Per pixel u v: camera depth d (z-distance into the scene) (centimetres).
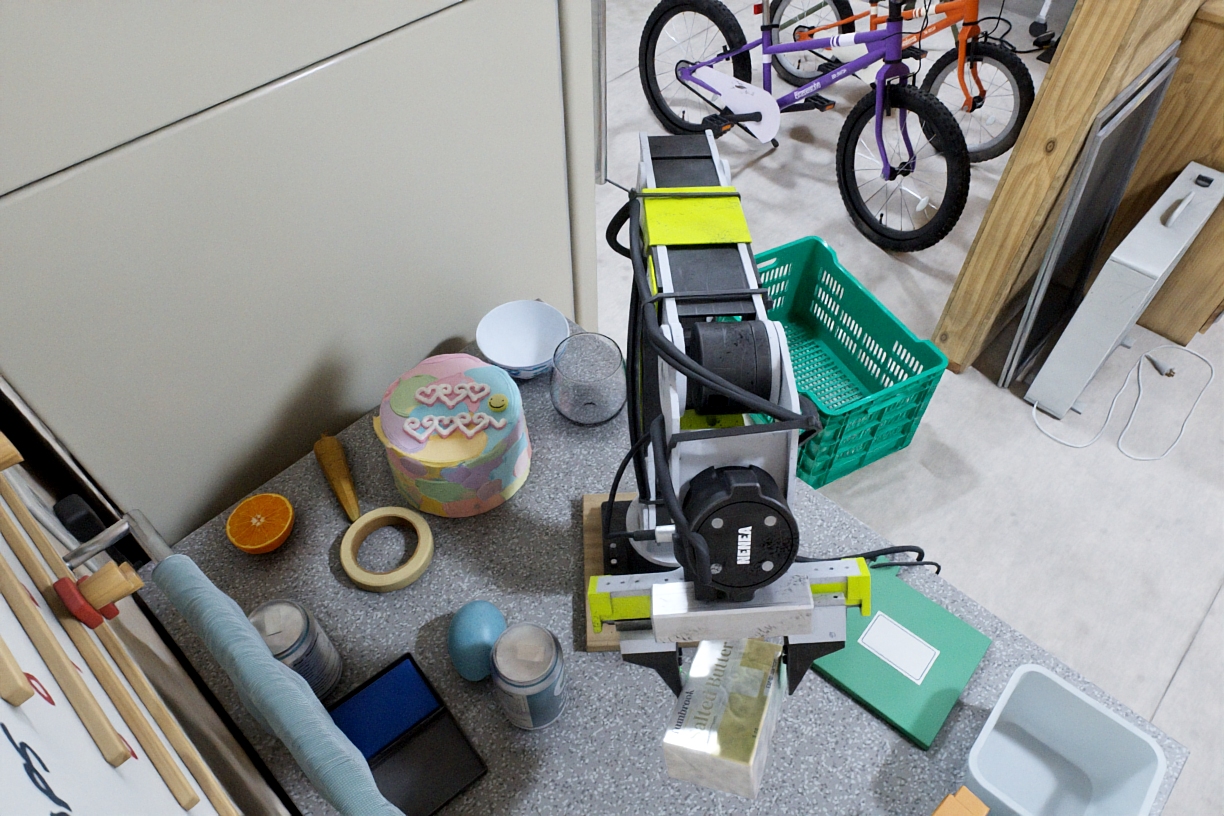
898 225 272.5
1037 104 172.7
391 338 106.8
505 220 110.8
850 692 80.6
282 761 76.7
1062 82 166.6
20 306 70.3
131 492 89.5
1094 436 216.2
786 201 280.7
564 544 91.6
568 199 120.3
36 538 47.7
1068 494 204.5
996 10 372.1
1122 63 160.7
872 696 79.8
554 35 99.0
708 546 43.3
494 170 104.0
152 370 83.2
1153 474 208.5
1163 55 185.9
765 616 44.7
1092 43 158.8
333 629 85.1
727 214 57.2
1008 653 83.7
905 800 74.8
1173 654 178.1
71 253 71.1
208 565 89.8
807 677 82.0
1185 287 227.2
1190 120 203.4
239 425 95.7
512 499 95.4
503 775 76.0
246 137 77.1
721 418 50.7
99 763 27.3
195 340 85.1
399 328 106.9
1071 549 194.6
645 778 75.9
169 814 30.5
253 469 101.3
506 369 101.5
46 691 27.7
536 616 86.1
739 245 54.6
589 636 82.8
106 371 79.5
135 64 66.7
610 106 319.0
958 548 194.6
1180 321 233.5
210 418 92.0
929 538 196.3
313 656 74.1
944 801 66.4
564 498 95.5
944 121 226.5
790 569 54.2
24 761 21.4
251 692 51.7
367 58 82.0
